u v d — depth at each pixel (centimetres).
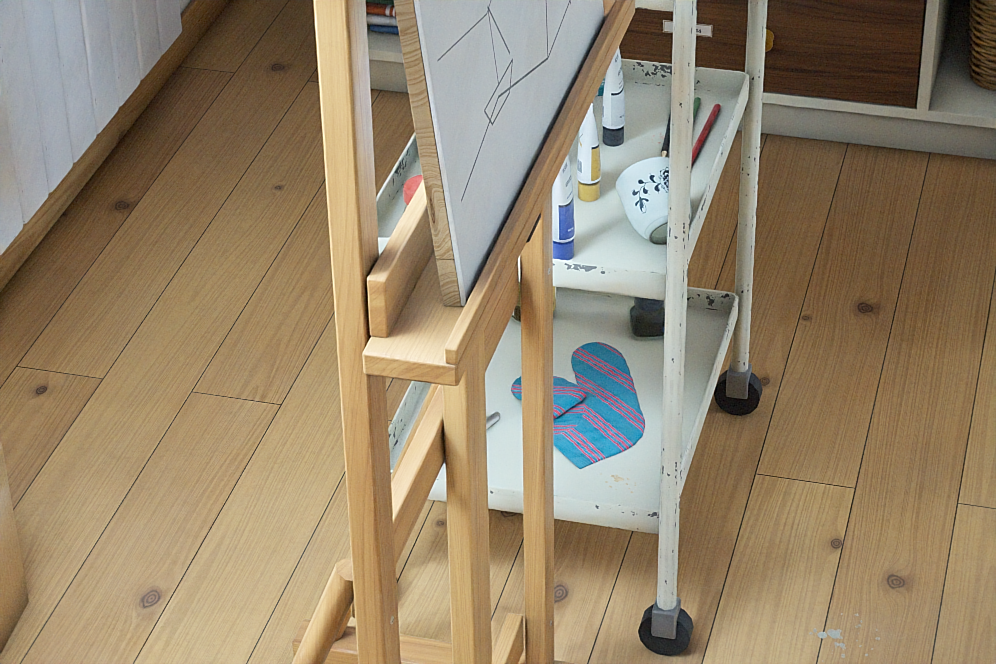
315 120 369.8
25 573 280.0
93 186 354.1
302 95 376.6
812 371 311.7
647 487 266.0
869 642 267.7
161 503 290.6
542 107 188.3
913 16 343.5
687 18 221.3
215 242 340.5
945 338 317.5
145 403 308.0
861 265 332.8
